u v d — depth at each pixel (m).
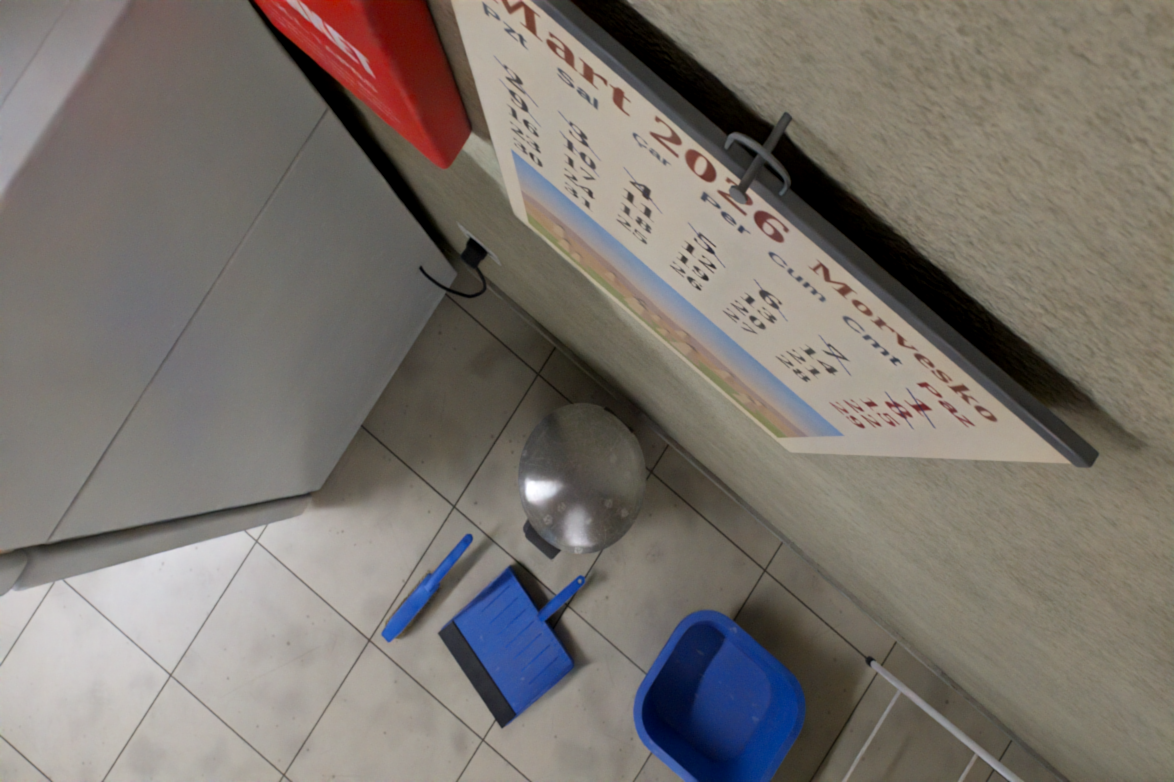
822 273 0.353
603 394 2.102
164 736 2.073
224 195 0.931
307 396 1.573
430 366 2.103
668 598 2.087
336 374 1.655
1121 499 0.382
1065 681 0.891
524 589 2.058
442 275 1.950
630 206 0.479
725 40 0.297
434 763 2.073
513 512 2.093
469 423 2.099
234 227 0.989
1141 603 0.486
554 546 1.735
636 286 0.653
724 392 0.764
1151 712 0.712
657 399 1.514
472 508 2.093
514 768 2.073
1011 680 1.211
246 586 2.085
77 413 0.914
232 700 2.076
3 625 2.080
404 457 2.096
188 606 2.083
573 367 2.104
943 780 2.075
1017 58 0.204
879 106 0.263
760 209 0.344
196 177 0.865
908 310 0.318
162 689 2.077
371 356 1.803
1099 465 0.368
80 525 1.063
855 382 0.448
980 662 1.302
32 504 0.936
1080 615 0.611
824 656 2.084
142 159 0.774
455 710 2.077
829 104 0.283
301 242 1.175
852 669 2.083
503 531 2.091
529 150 0.540
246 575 2.086
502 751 2.074
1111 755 1.112
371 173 1.257
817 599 2.088
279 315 1.248
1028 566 0.602
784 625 2.086
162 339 0.986
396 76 0.528
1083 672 0.780
